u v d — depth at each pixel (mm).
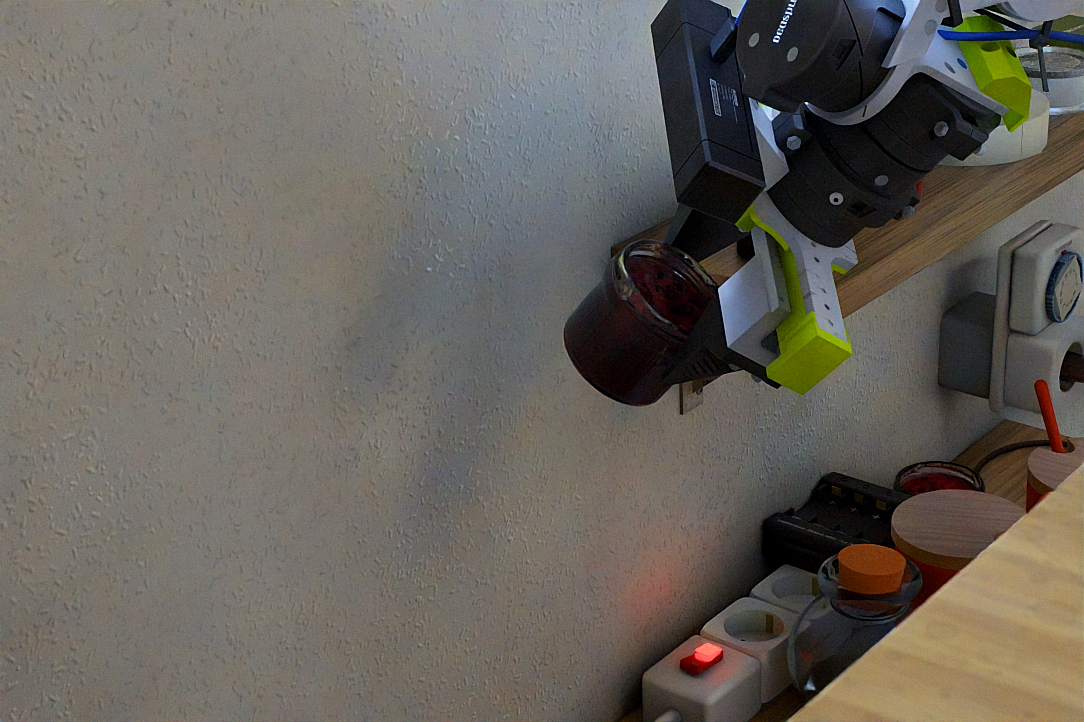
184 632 883
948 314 1424
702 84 810
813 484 1330
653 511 1175
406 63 908
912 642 247
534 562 1089
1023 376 1392
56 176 765
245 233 853
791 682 1221
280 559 923
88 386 804
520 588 1085
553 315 1047
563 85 1006
